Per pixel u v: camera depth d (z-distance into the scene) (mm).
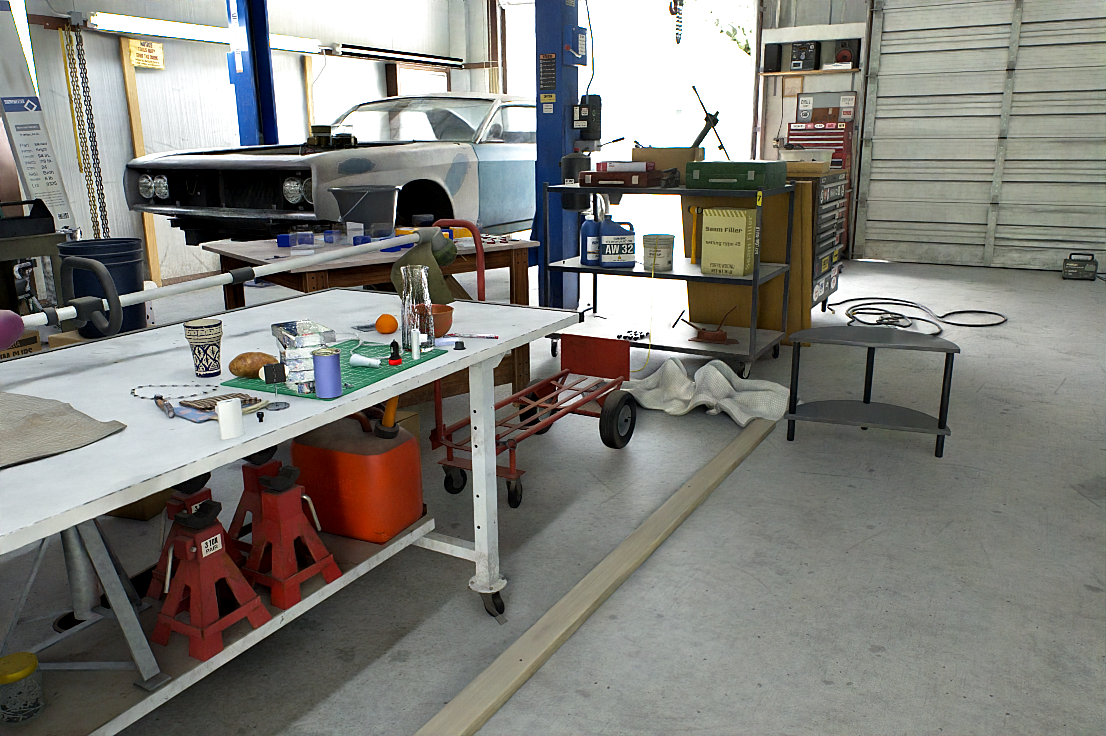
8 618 2379
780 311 5278
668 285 7591
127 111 7285
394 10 10034
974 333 5643
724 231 4538
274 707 1993
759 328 5405
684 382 4283
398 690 2050
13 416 1600
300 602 2014
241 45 7300
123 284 2890
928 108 8360
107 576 1705
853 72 8721
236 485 3281
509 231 6987
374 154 5427
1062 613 2347
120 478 1331
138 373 1936
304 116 9018
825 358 5053
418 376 1898
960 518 2933
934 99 8329
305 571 2031
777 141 9221
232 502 3127
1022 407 4111
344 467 2257
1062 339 5453
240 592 1881
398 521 2320
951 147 8352
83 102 6943
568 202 5970
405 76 10046
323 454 2283
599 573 2512
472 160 6291
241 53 7320
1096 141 7768
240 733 1907
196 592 1806
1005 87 7980
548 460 3501
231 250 3858
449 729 1855
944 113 8314
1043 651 2176
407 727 1920
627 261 4862
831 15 8675
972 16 8017
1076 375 4643
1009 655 2161
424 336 2014
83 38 6892
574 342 3819
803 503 3066
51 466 1384
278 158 5203
